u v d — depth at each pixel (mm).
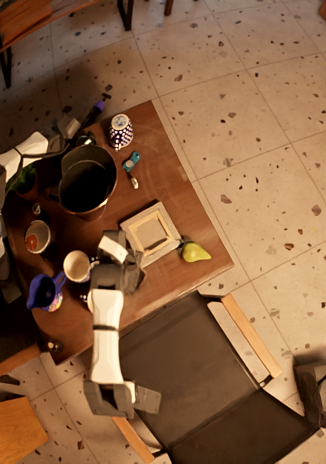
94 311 654
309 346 2027
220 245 1228
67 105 1802
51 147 819
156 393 1023
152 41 2117
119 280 697
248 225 2071
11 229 946
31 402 1363
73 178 993
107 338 642
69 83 1830
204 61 2224
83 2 1522
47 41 1797
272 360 1288
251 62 2353
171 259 1156
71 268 996
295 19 2612
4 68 1427
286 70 2438
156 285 1118
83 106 1845
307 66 2515
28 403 1335
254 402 1392
